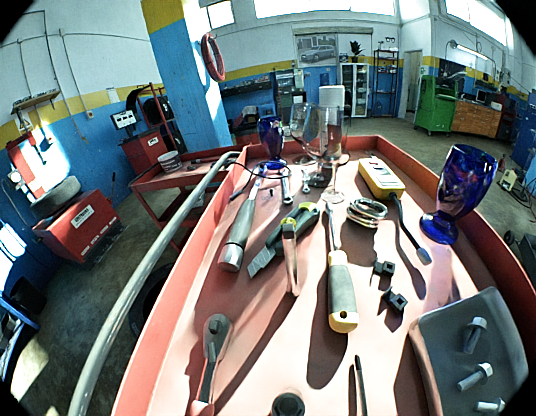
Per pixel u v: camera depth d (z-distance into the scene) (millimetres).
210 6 3053
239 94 4722
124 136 2480
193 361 152
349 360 133
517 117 1827
